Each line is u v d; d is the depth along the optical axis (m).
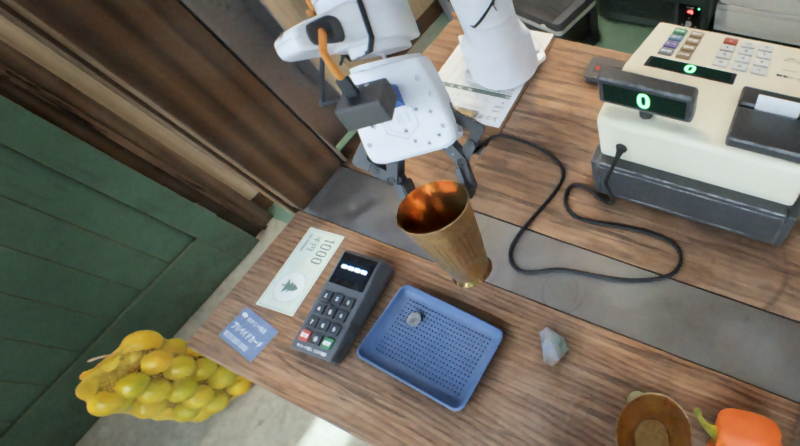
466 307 0.690
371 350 0.661
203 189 1.606
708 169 0.633
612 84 0.585
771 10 2.054
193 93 0.599
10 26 1.135
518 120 0.888
